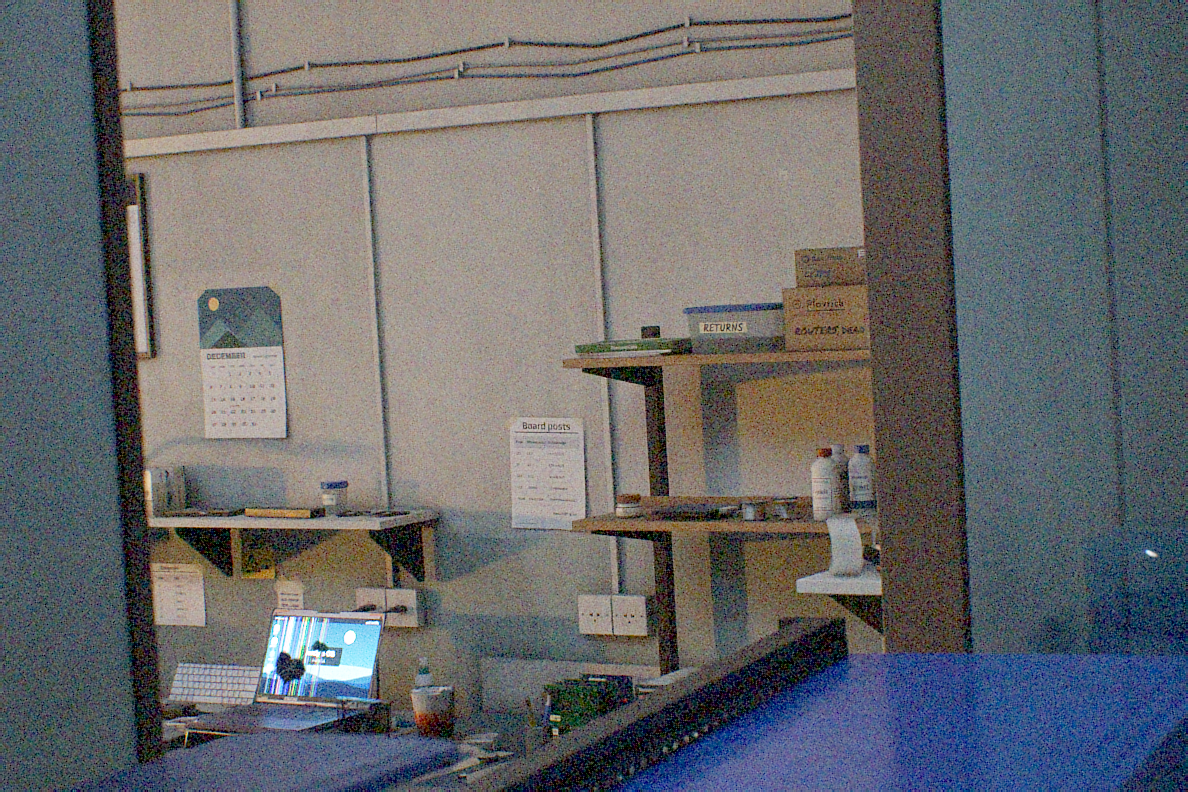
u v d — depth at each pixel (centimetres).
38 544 176.0
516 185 537.2
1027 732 213.2
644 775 204.7
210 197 583.9
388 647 565.6
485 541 548.8
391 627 564.7
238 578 588.2
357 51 557.5
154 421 598.7
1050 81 334.3
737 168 507.8
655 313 520.9
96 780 148.7
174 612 599.6
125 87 595.6
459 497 551.7
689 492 519.8
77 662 179.0
